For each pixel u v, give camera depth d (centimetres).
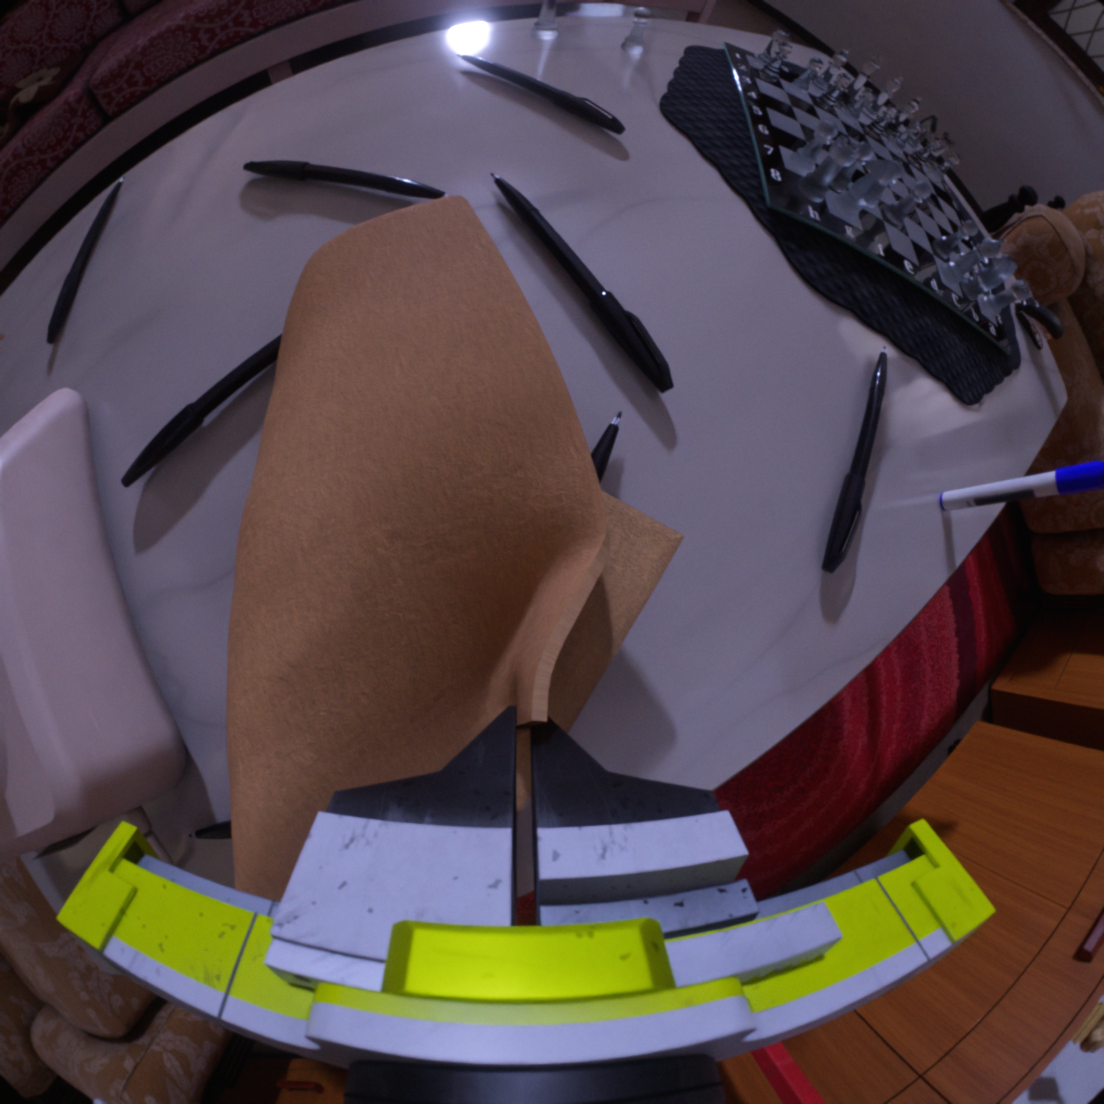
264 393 15.7
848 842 67.7
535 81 17.5
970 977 22.4
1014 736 55.5
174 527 14.8
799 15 82.5
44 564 9.3
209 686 14.6
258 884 8.1
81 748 8.3
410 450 12.3
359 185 16.1
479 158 17.7
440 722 13.0
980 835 43.9
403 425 12.3
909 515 19.9
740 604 18.0
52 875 10.6
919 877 5.5
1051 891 23.0
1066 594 60.1
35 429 9.7
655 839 6.6
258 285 15.8
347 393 12.1
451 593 13.1
